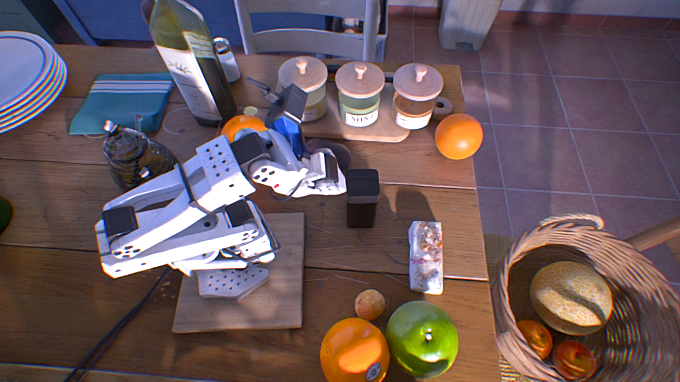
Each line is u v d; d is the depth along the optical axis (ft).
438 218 1.814
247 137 1.052
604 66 6.145
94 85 2.296
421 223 1.743
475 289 1.624
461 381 1.429
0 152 2.025
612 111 5.590
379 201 1.865
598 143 5.251
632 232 4.496
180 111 2.196
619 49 6.389
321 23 5.516
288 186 1.139
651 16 6.468
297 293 1.567
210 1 5.371
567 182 4.888
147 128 2.078
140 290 1.616
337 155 1.861
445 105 2.159
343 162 1.867
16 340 1.504
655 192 4.809
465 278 1.654
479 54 6.307
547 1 6.378
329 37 3.276
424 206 1.850
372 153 2.031
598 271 2.460
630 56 6.288
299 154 1.226
